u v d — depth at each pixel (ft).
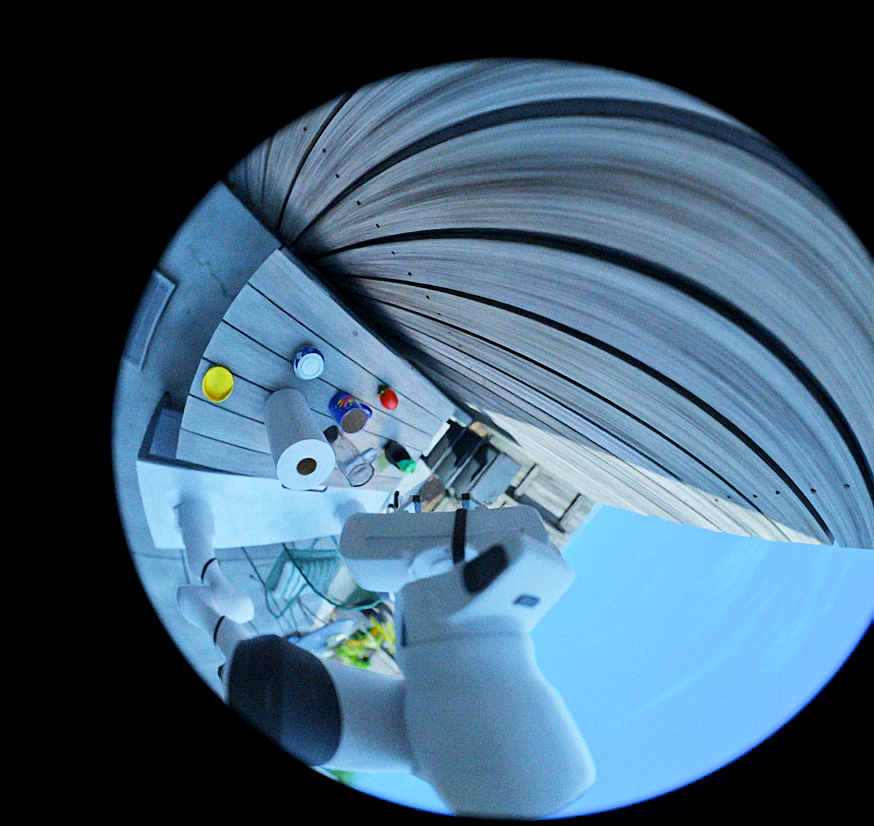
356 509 2.849
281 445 0.826
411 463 2.416
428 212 0.429
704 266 0.233
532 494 8.625
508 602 0.333
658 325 0.446
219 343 0.476
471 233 0.511
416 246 0.637
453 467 4.587
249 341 0.687
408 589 0.358
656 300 0.384
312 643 2.025
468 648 0.244
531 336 0.903
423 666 0.208
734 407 0.457
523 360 1.182
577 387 1.077
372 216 0.496
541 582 0.364
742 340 0.292
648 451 1.160
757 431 0.436
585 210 0.271
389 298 1.430
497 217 0.384
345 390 1.650
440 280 0.839
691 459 0.883
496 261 0.561
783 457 0.391
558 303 0.613
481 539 0.621
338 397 1.558
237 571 1.793
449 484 4.495
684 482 1.168
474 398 3.617
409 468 2.397
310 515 2.239
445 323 1.361
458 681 0.187
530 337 0.916
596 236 0.323
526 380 1.432
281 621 3.179
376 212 0.467
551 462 5.096
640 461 1.359
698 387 0.520
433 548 0.505
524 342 0.989
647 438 1.040
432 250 0.631
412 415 2.621
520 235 0.466
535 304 0.683
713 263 0.213
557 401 1.460
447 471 4.593
